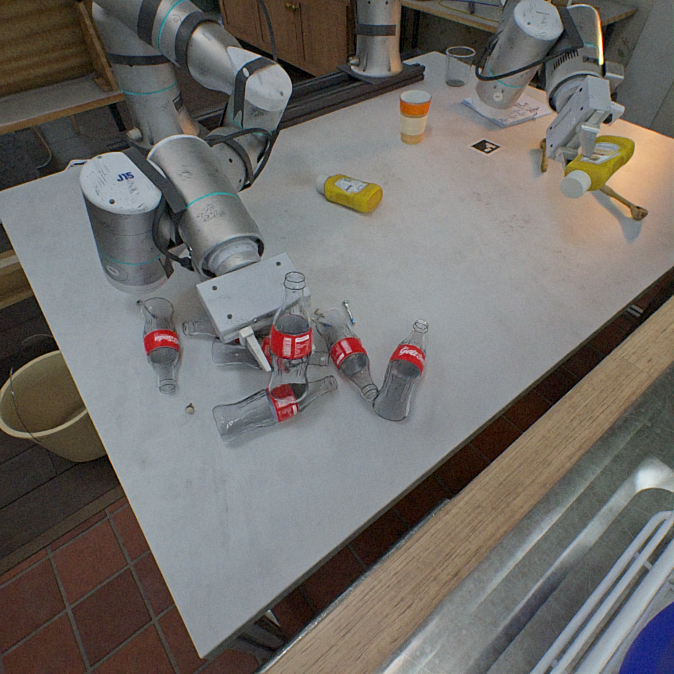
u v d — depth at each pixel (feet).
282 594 1.611
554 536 1.094
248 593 1.579
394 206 3.110
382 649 0.959
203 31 2.501
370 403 2.077
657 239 2.826
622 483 1.177
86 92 4.151
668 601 1.019
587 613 0.934
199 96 10.048
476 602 1.004
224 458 1.912
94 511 4.059
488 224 2.957
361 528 1.756
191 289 2.598
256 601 1.562
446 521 1.129
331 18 8.109
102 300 2.551
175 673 3.291
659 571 0.693
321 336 2.348
